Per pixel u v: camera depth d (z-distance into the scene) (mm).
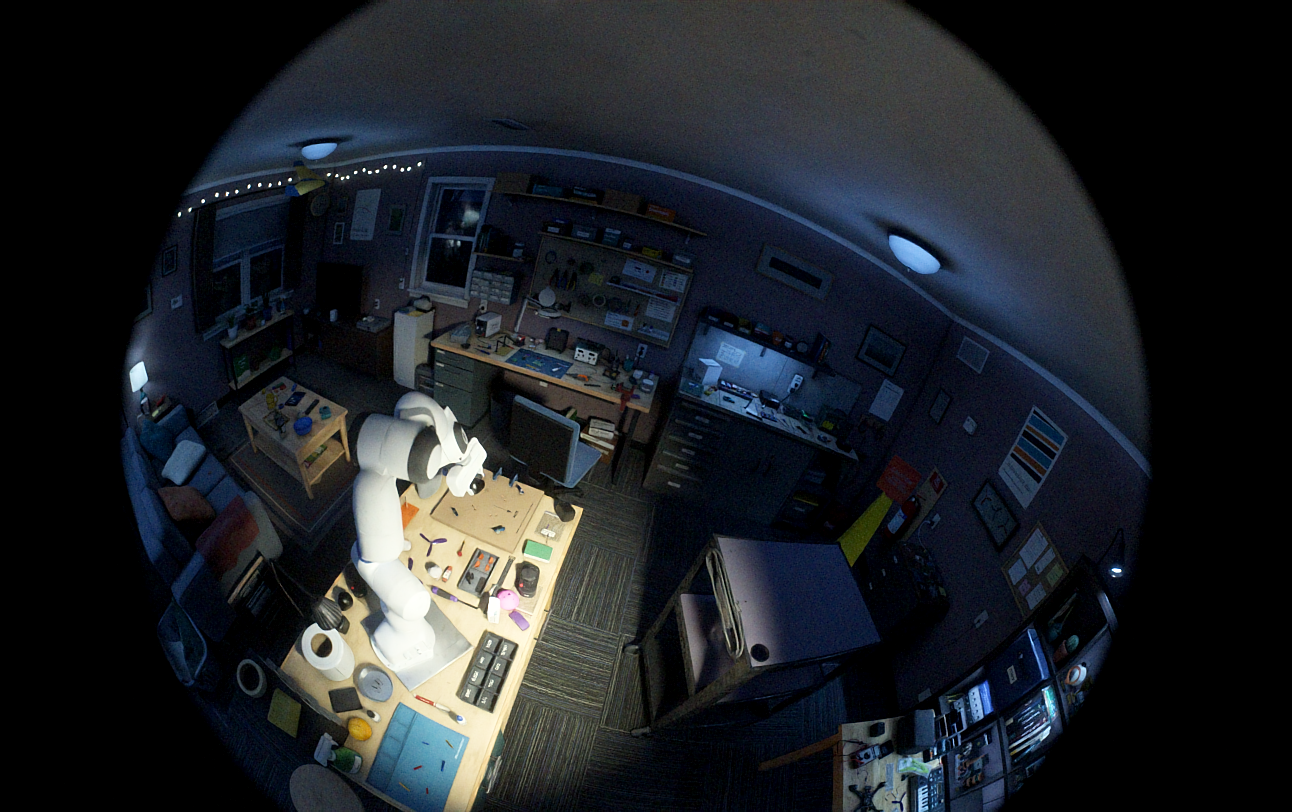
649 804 1132
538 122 1379
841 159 778
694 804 1153
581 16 325
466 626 987
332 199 2504
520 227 2684
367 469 573
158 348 823
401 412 655
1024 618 957
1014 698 595
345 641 744
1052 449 1102
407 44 322
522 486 1552
